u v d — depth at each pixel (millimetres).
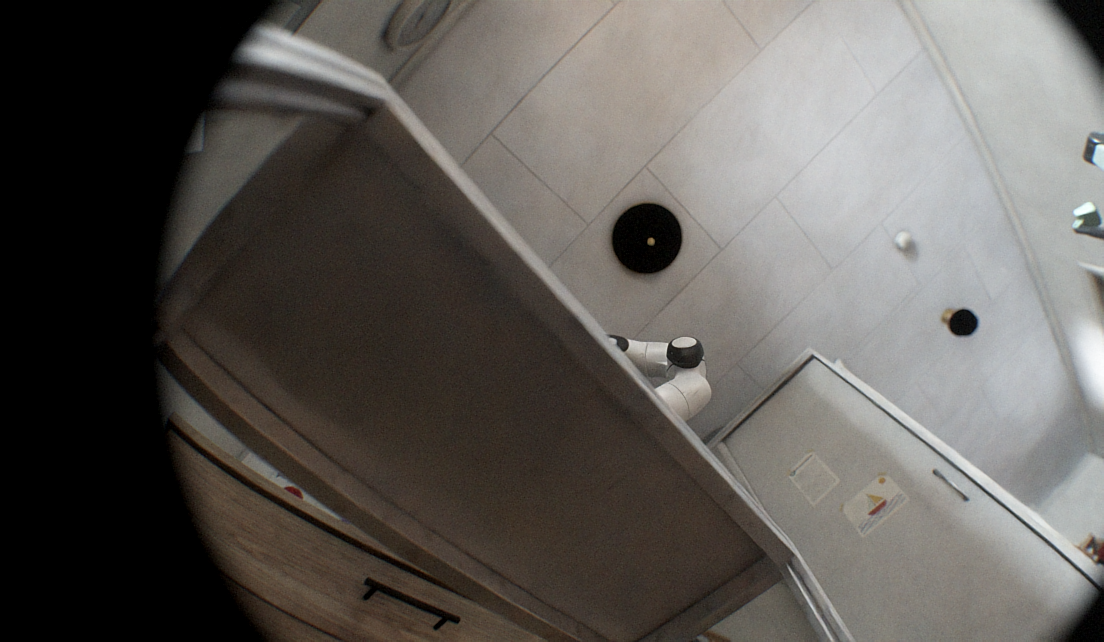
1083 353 3190
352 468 530
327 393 490
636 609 746
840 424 1834
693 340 1213
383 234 447
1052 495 4274
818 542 1562
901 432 1612
